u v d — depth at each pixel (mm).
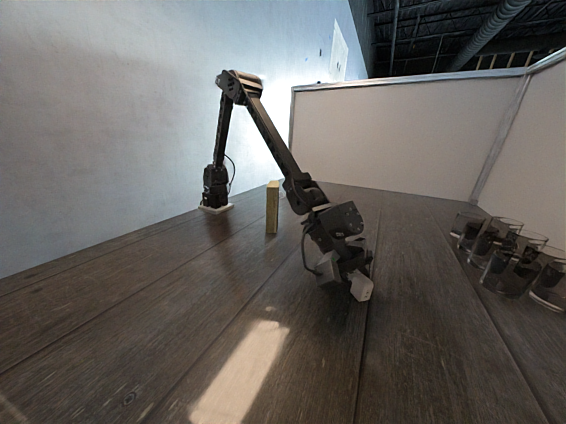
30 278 453
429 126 1157
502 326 374
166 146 988
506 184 904
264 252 593
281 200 1082
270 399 260
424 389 275
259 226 762
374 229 770
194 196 1215
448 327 370
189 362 299
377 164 1359
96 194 775
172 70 932
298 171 469
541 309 415
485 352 326
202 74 1080
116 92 761
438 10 5036
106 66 717
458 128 1097
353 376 288
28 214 625
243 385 274
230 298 421
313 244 647
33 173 616
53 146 643
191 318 372
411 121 1191
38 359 293
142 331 343
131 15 747
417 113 1164
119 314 373
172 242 629
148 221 989
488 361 312
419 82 1115
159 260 538
